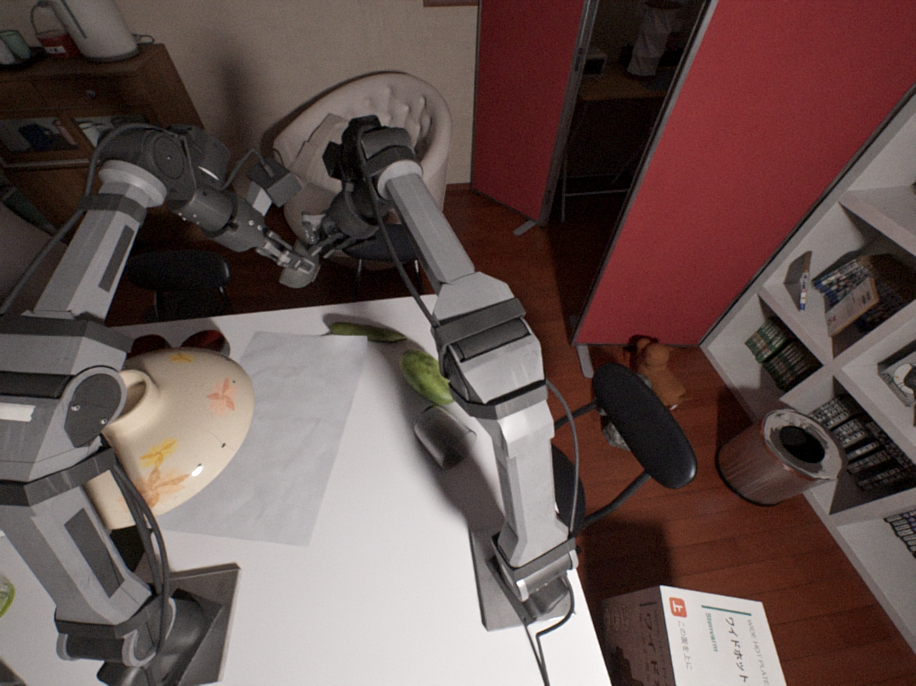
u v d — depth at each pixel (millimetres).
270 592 559
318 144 1749
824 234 1228
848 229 1226
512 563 425
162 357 557
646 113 2354
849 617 1112
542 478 377
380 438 710
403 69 1983
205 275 1084
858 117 955
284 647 520
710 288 1424
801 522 1273
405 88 1746
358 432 717
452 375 362
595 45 2029
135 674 434
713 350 1681
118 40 1552
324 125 1783
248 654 515
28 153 1724
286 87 1967
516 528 408
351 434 714
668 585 1159
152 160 403
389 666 508
